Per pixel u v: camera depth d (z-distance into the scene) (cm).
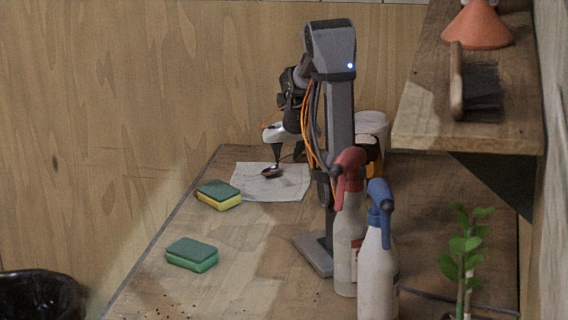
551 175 100.0
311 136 172.4
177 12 223.1
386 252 147.4
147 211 248.1
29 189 253.7
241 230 189.7
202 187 201.9
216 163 221.0
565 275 77.4
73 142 244.3
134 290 169.6
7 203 257.3
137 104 235.6
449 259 121.9
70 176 248.9
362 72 219.2
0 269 267.6
